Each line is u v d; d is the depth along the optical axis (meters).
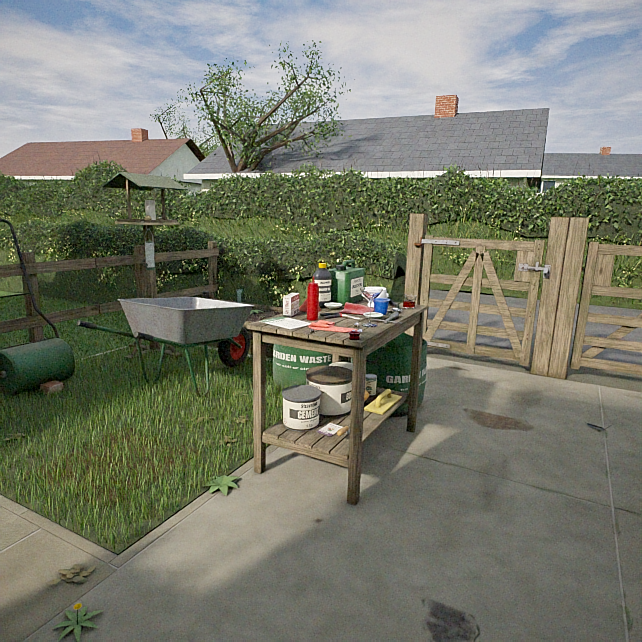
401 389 2.967
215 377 3.653
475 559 1.787
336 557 1.778
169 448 2.531
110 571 1.681
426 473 2.375
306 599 1.582
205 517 1.990
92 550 1.781
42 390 3.214
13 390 3.138
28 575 1.653
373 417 2.476
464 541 1.885
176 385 3.394
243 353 4.042
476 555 1.808
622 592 1.650
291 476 2.316
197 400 3.202
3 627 1.447
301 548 1.821
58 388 3.255
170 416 2.944
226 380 3.488
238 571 1.697
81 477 2.238
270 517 2.001
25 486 2.170
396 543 1.863
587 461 2.536
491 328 4.010
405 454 2.559
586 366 3.842
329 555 1.788
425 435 2.787
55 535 1.858
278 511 2.043
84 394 3.236
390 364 2.931
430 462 2.483
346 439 2.226
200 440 2.561
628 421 3.056
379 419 2.453
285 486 2.231
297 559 1.763
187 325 2.997
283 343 2.130
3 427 2.740
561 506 2.132
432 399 3.338
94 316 5.657
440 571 1.722
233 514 2.015
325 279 2.558
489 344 4.836
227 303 3.684
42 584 1.616
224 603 1.557
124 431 2.715
